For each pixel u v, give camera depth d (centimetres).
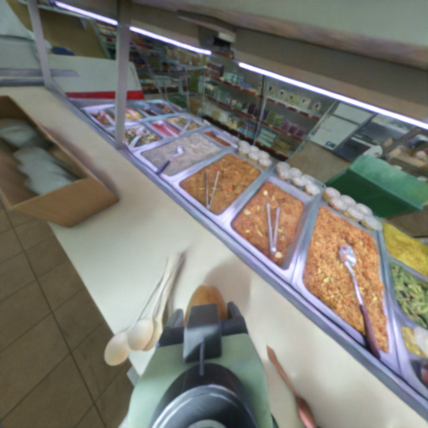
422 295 39.6
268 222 51.4
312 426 17.8
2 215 96.9
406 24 8.8
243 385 7.0
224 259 30.0
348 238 49.5
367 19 9.5
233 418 5.7
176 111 103.1
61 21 193.9
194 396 5.8
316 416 18.7
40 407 54.8
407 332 33.4
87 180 25.5
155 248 28.8
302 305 27.5
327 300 35.3
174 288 25.0
